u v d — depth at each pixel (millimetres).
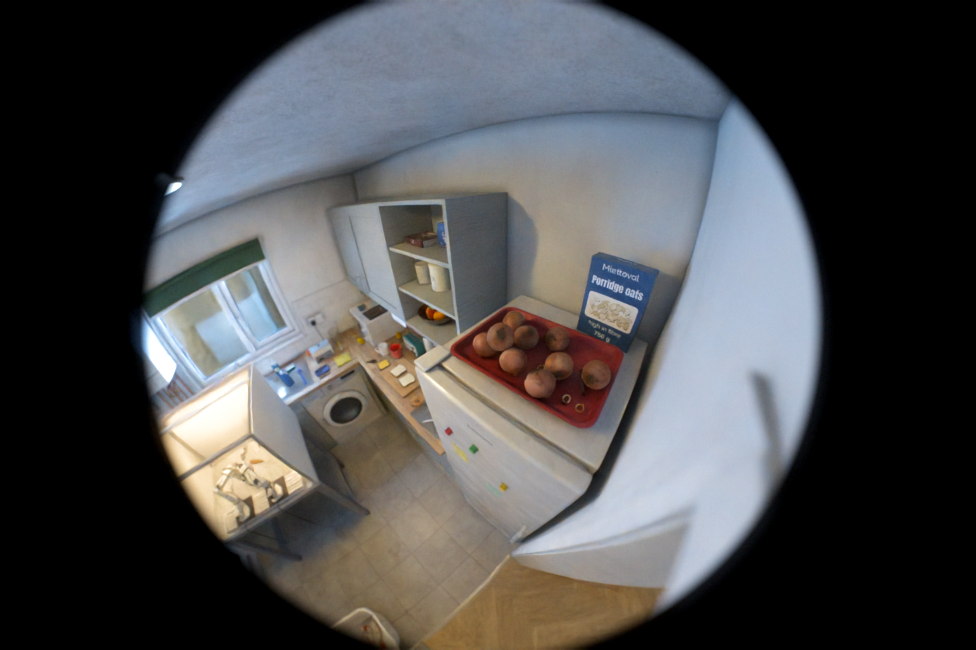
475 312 989
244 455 1041
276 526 1103
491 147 787
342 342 2099
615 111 449
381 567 1153
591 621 762
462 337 705
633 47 162
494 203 821
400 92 357
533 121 628
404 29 155
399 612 877
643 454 255
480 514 1559
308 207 1551
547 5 118
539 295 989
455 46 211
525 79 332
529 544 696
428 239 1021
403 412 1441
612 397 519
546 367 563
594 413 460
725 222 233
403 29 155
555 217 769
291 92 221
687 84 203
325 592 888
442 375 621
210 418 886
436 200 682
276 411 1075
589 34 160
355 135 617
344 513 1482
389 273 1209
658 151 442
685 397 209
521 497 583
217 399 784
